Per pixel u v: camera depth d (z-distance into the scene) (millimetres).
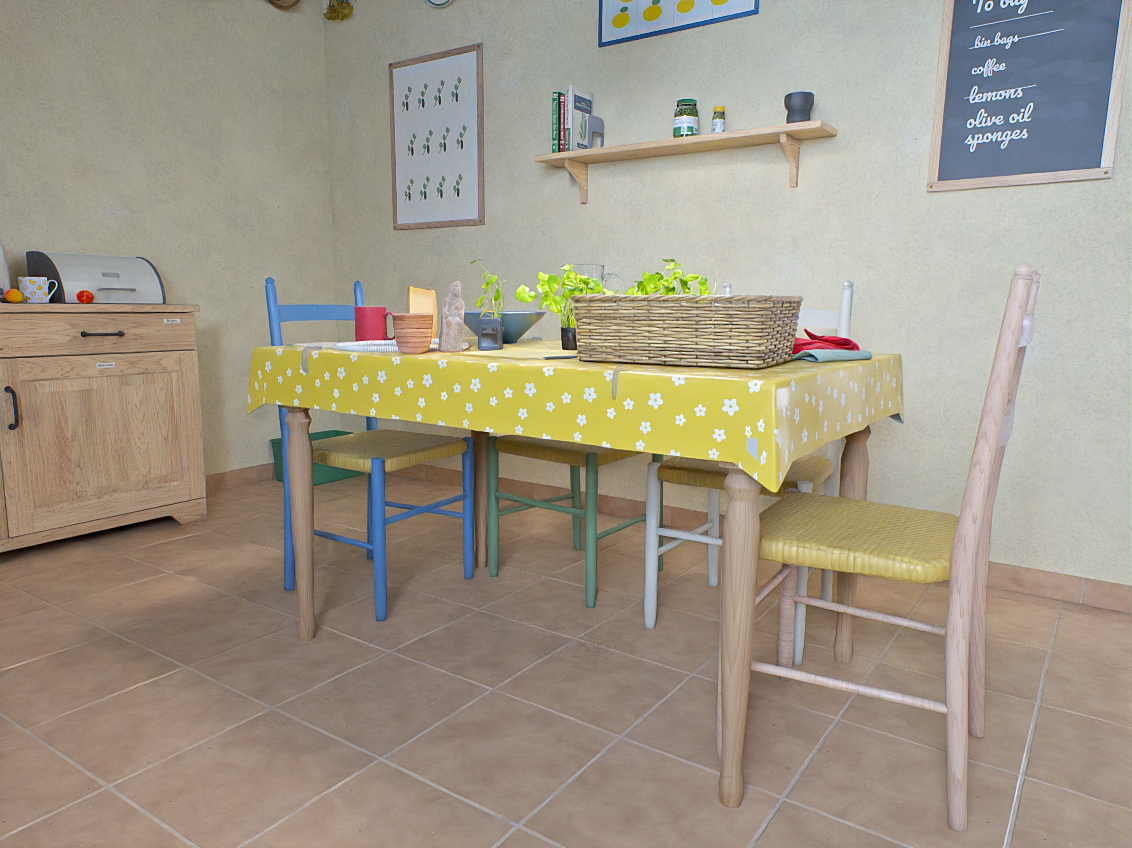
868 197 2548
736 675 1340
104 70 3096
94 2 3050
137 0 3173
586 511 2225
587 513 2222
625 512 3212
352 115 3839
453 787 1435
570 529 3048
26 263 2940
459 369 1546
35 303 2610
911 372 2538
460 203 3505
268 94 3667
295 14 3745
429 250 3662
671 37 2863
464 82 3409
